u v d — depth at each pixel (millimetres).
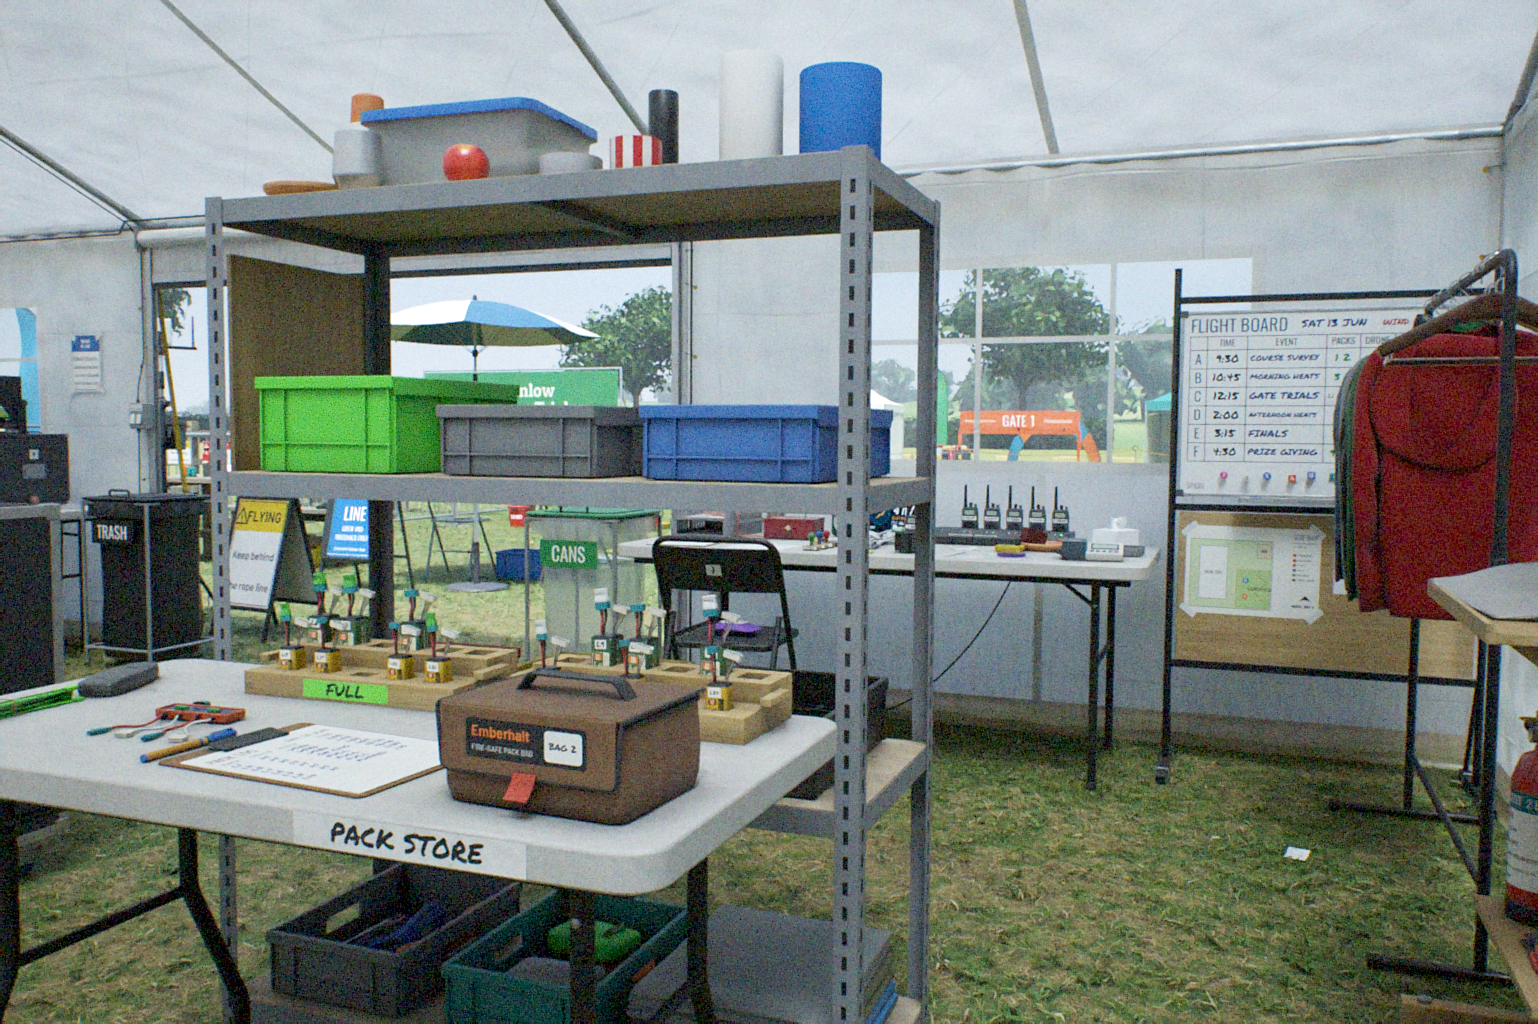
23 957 1706
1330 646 4039
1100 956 2693
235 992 2072
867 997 2090
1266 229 4355
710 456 1893
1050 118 4407
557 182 1924
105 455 6383
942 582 4846
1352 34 3808
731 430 1881
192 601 5989
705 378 5157
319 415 2158
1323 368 3997
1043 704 4730
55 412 6500
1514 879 2168
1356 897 3050
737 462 1881
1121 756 4376
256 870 3180
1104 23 3895
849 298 1763
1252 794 3922
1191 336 4135
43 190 6080
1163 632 4558
